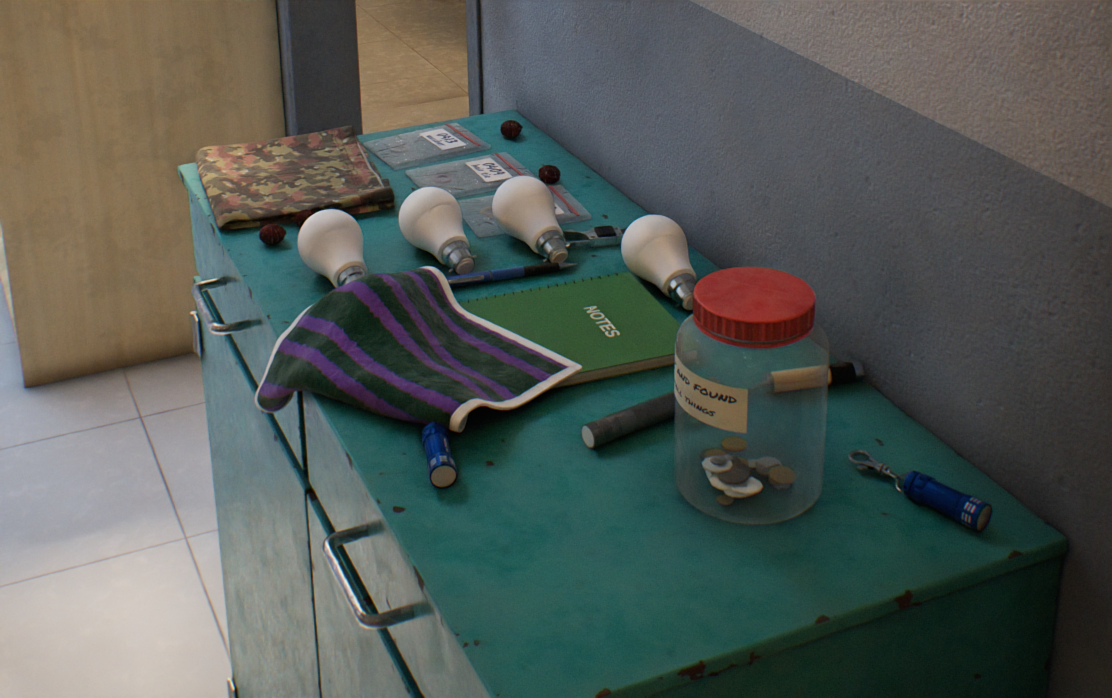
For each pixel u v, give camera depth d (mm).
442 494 1053
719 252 1386
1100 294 938
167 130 2831
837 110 1175
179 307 2945
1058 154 954
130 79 2773
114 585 2302
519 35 1756
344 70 2835
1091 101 921
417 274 1283
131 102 2787
